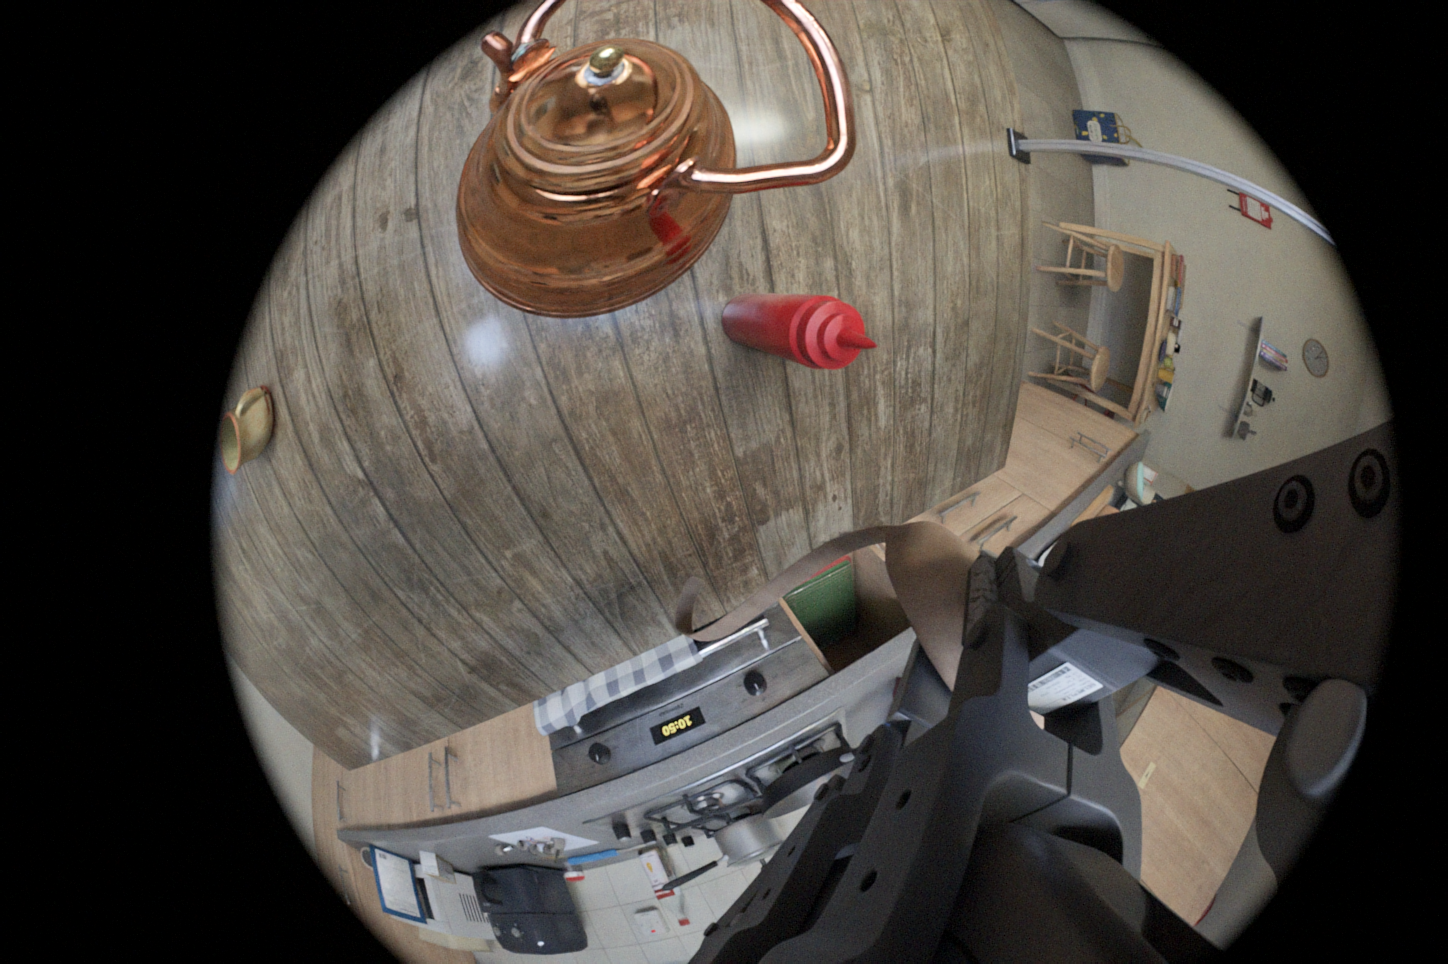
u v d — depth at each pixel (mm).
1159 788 461
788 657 675
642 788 471
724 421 395
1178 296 974
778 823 858
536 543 344
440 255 139
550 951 270
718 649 702
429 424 213
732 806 596
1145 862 324
